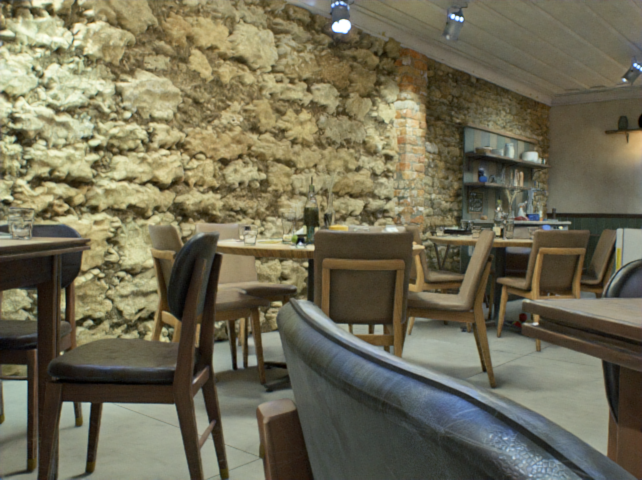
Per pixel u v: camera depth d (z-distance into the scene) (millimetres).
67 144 3612
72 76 3604
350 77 5553
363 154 5760
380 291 2855
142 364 1838
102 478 2158
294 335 320
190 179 4249
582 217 8827
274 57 4793
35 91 3469
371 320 2903
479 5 5301
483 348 3409
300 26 5091
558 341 652
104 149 3801
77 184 3674
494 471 166
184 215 4285
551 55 6833
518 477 160
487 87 7566
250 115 4682
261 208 4795
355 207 5630
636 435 644
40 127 3447
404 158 6055
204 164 4321
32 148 3464
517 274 5501
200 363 2131
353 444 248
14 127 3363
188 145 4224
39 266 1977
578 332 642
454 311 3432
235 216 4630
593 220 8736
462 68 7017
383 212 6108
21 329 2308
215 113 4444
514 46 6594
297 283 5086
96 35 3653
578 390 3406
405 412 201
